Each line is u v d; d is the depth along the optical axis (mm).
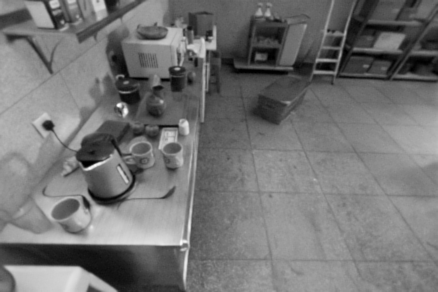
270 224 1697
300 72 4042
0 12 689
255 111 2828
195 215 1723
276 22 3219
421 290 1401
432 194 2004
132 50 1434
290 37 3417
